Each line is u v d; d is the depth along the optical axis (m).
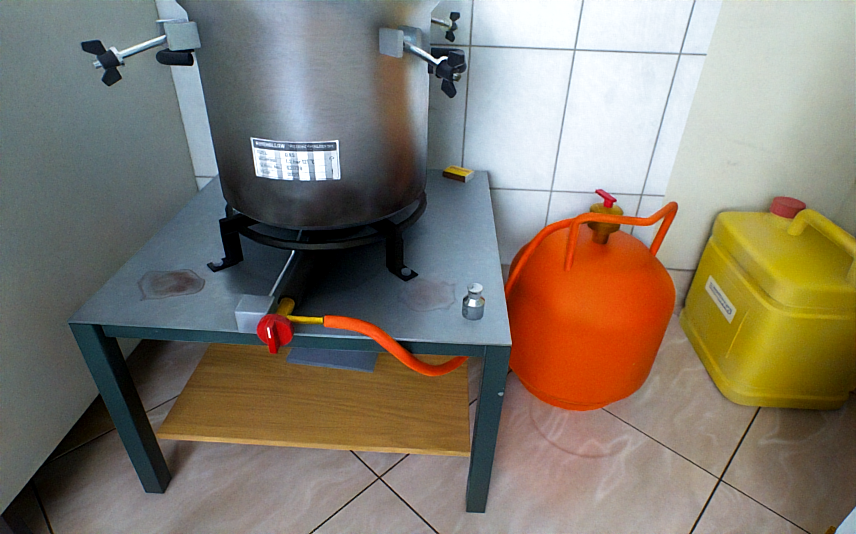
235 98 0.593
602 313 0.812
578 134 1.056
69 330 0.773
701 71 0.992
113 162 0.860
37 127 0.696
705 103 1.024
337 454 0.875
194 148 1.112
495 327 0.625
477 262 0.753
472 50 0.979
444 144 1.082
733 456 0.891
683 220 1.165
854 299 0.837
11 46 0.651
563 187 1.121
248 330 0.588
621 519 0.785
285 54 0.549
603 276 0.826
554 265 0.864
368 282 0.702
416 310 0.651
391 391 0.857
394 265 0.717
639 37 0.953
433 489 0.823
